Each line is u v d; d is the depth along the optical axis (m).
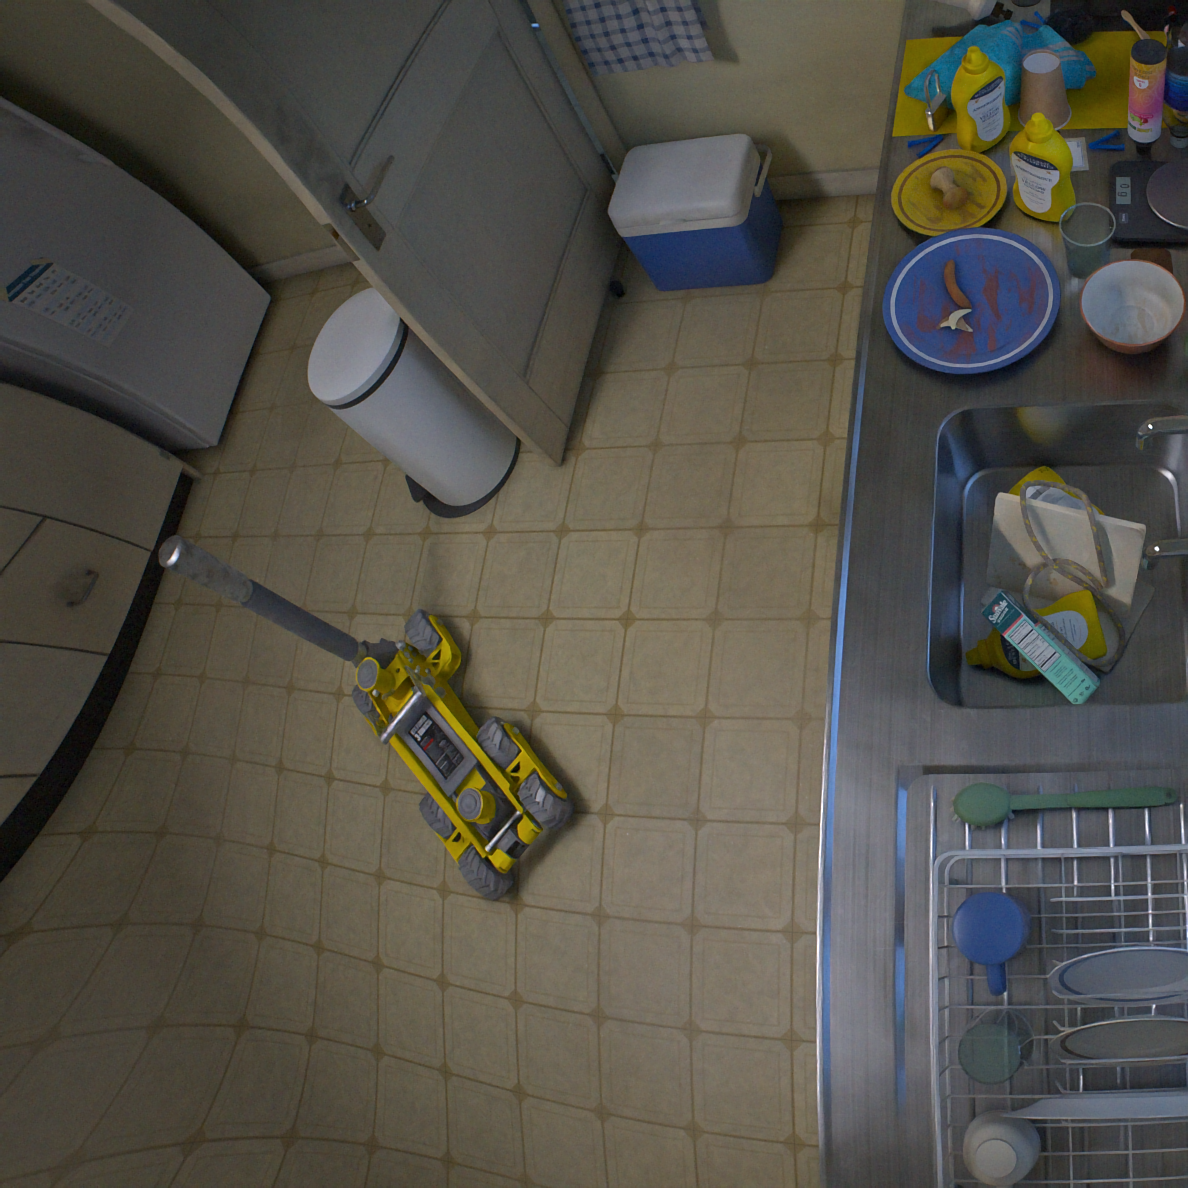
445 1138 1.537
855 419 1.277
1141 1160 0.914
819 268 2.497
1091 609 1.275
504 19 1.777
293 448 2.270
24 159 1.691
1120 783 1.092
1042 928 1.021
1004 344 1.323
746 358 2.378
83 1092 1.541
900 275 1.359
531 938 1.770
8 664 1.681
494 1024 1.675
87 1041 1.579
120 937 1.664
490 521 2.182
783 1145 1.624
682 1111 1.638
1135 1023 0.864
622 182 2.204
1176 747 1.105
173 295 2.010
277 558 2.121
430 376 1.865
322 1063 1.574
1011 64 1.467
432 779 1.777
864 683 1.132
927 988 0.992
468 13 1.625
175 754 1.860
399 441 1.865
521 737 1.903
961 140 1.460
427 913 1.767
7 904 1.698
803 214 2.578
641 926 1.802
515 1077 1.627
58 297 1.728
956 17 1.632
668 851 1.872
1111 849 0.967
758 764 1.958
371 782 1.886
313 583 2.095
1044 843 1.063
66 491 1.780
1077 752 1.102
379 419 1.774
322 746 1.911
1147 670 1.311
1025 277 1.371
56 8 1.600
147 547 1.985
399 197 1.505
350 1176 1.479
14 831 1.731
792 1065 1.699
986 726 1.113
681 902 1.828
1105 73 1.564
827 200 2.599
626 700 2.006
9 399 1.692
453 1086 1.595
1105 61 1.577
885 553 1.202
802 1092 1.676
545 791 1.795
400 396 1.784
